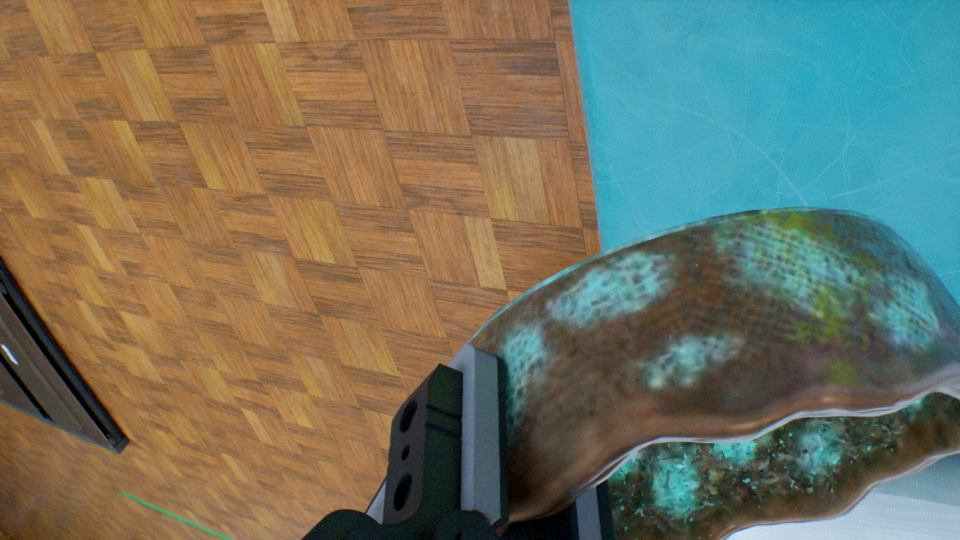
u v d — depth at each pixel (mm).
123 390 2410
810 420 216
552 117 1059
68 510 4193
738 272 131
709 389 120
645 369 126
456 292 1387
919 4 213
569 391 132
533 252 1245
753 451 226
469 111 1110
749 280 130
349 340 1634
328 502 2284
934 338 127
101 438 2628
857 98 242
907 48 224
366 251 1414
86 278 1987
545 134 1083
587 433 127
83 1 1279
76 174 1664
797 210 143
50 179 1731
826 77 243
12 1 1359
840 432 210
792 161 269
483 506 120
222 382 2035
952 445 170
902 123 241
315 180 1342
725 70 257
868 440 202
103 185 1644
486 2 981
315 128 1258
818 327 122
